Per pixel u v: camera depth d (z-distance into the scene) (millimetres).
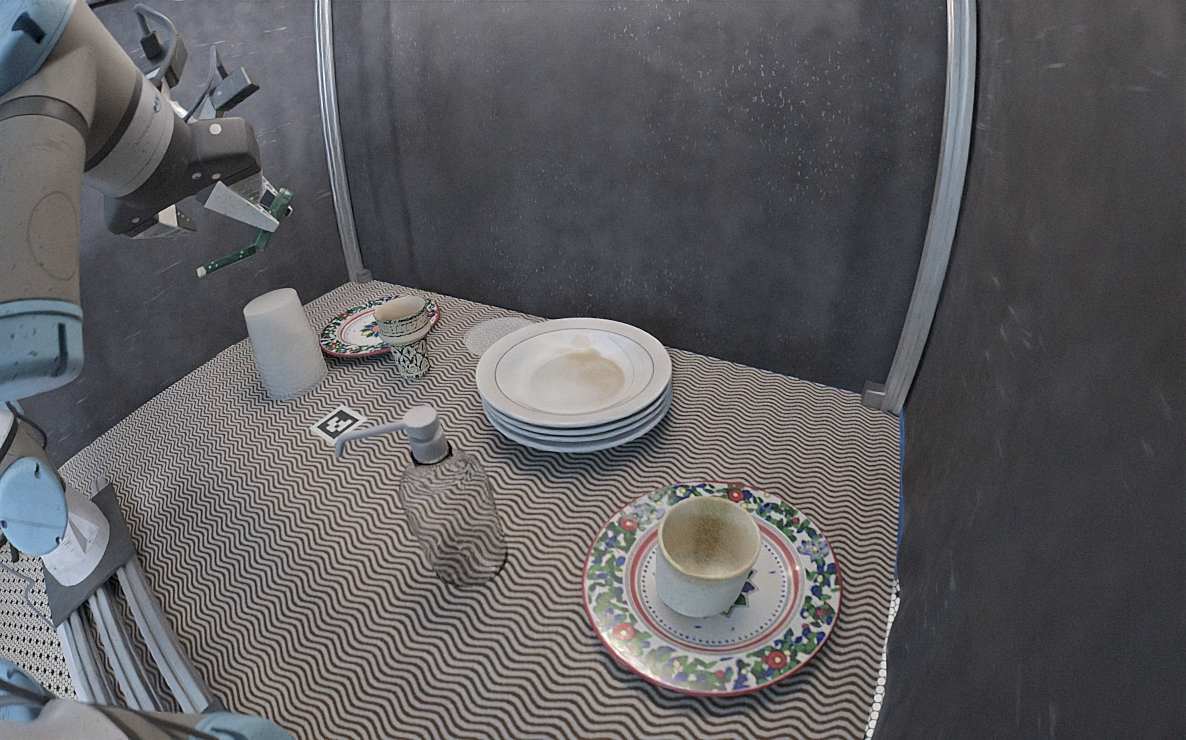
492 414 528
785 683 291
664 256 673
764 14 437
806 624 316
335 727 245
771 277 609
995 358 277
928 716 174
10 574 575
